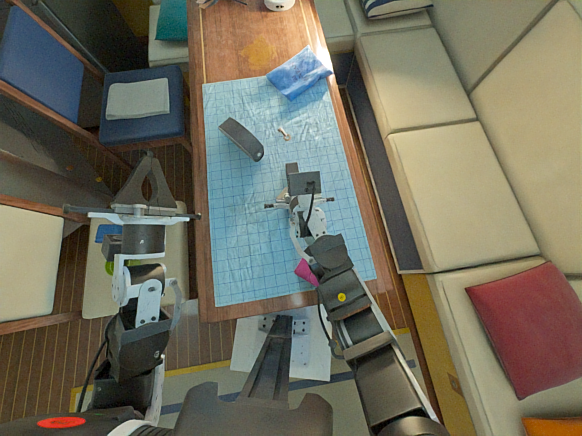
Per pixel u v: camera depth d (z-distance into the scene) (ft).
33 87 2.751
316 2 4.408
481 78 3.610
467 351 2.704
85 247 4.521
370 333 1.070
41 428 0.524
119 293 0.962
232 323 4.100
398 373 0.770
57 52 3.136
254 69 2.652
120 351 0.926
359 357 1.036
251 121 2.444
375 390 0.761
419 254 3.292
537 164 2.982
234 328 4.077
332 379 3.821
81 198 3.434
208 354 3.963
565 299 2.452
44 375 3.896
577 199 2.629
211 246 2.063
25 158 2.611
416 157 3.428
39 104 2.801
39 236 2.528
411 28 4.255
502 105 3.302
